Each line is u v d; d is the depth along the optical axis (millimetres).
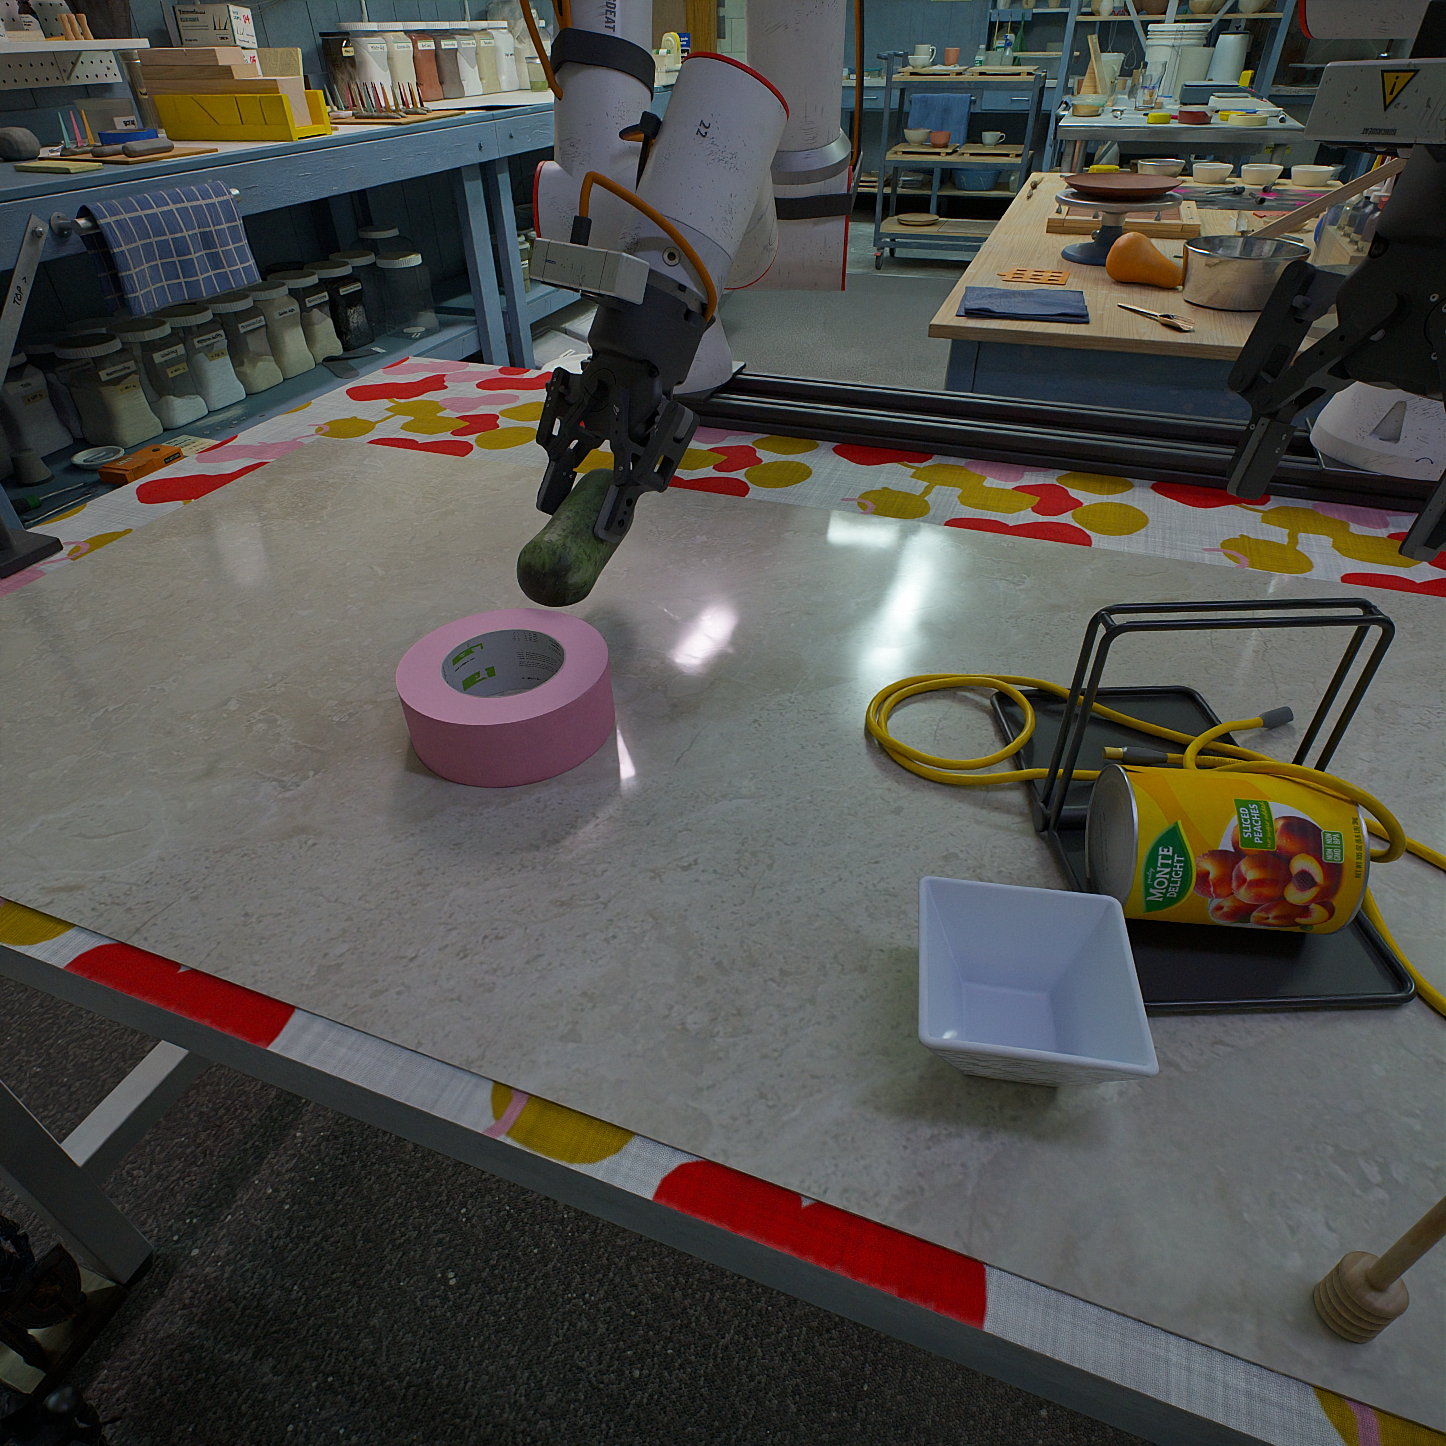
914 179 6420
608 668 576
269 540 822
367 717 609
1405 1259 290
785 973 441
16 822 533
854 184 904
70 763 575
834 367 3938
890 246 5337
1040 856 500
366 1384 1014
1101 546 793
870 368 3920
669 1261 1110
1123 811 435
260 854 510
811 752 573
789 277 959
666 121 603
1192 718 590
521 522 844
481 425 1055
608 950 453
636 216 610
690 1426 980
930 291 4999
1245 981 430
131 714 616
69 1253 1025
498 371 1217
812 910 472
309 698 627
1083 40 6119
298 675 650
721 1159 369
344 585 753
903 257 5711
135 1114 1042
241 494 904
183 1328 1061
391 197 3043
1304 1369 309
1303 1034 410
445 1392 1007
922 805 533
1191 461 877
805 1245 345
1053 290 1355
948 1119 381
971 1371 1016
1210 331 1201
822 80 830
